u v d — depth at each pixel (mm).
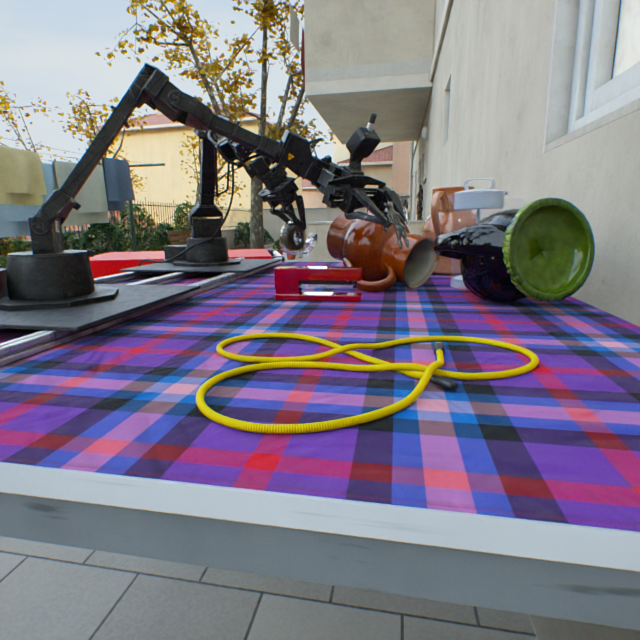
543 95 1244
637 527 230
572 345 559
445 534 249
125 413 378
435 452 307
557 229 747
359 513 257
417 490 264
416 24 5630
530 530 238
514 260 702
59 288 743
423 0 5563
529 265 737
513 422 351
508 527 241
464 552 259
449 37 3819
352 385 434
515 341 581
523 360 503
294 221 1005
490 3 2045
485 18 2160
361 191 787
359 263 1057
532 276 739
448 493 261
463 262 838
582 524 233
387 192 829
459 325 672
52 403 402
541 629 1142
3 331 678
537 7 1323
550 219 740
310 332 644
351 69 5883
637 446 311
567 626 978
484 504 251
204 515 278
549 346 556
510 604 260
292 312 787
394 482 273
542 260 742
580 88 1137
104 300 772
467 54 2729
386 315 751
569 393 407
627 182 773
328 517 261
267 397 408
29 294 732
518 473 281
